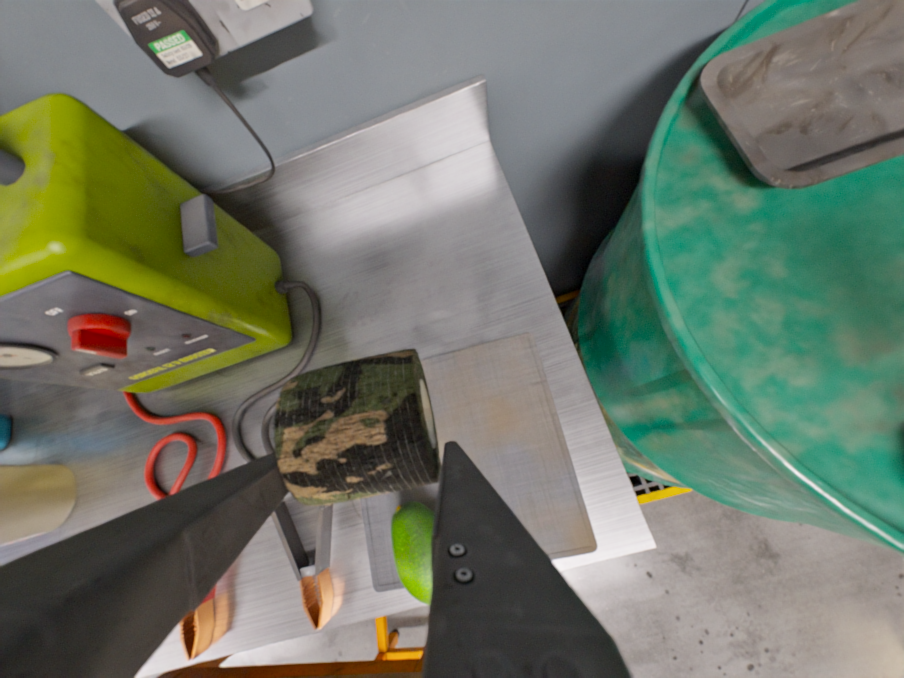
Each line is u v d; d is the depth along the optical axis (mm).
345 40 351
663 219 312
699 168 317
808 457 252
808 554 1032
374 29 349
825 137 300
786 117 310
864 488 242
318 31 338
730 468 342
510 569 60
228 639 406
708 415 306
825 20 296
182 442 477
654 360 349
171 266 305
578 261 1036
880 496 240
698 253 300
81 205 245
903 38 308
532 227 784
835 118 302
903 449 244
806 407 260
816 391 261
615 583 1102
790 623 1004
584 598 1107
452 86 421
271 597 408
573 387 402
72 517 481
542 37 402
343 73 379
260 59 346
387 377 116
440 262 470
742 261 292
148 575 66
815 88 312
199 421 480
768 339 275
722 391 258
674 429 385
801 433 256
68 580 57
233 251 400
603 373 514
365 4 328
